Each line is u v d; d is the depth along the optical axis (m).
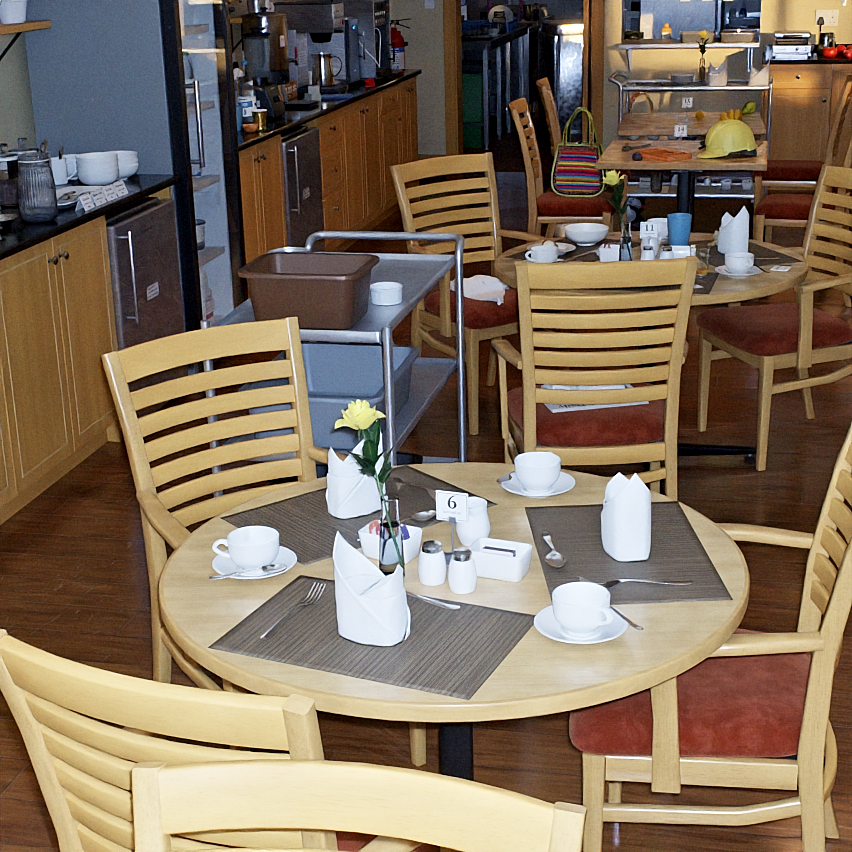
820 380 5.036
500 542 2.591
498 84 13.112
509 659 2.273
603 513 2.635
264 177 7.105
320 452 3.380
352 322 3.714
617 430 4.116
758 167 6.889
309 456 3.401
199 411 3.289
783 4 10.553
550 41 13.244
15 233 4.755
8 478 4.677
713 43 10.515
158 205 5.691
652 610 2.422
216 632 2.388
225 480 3.338
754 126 8.138
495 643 2.323
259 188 7.042
